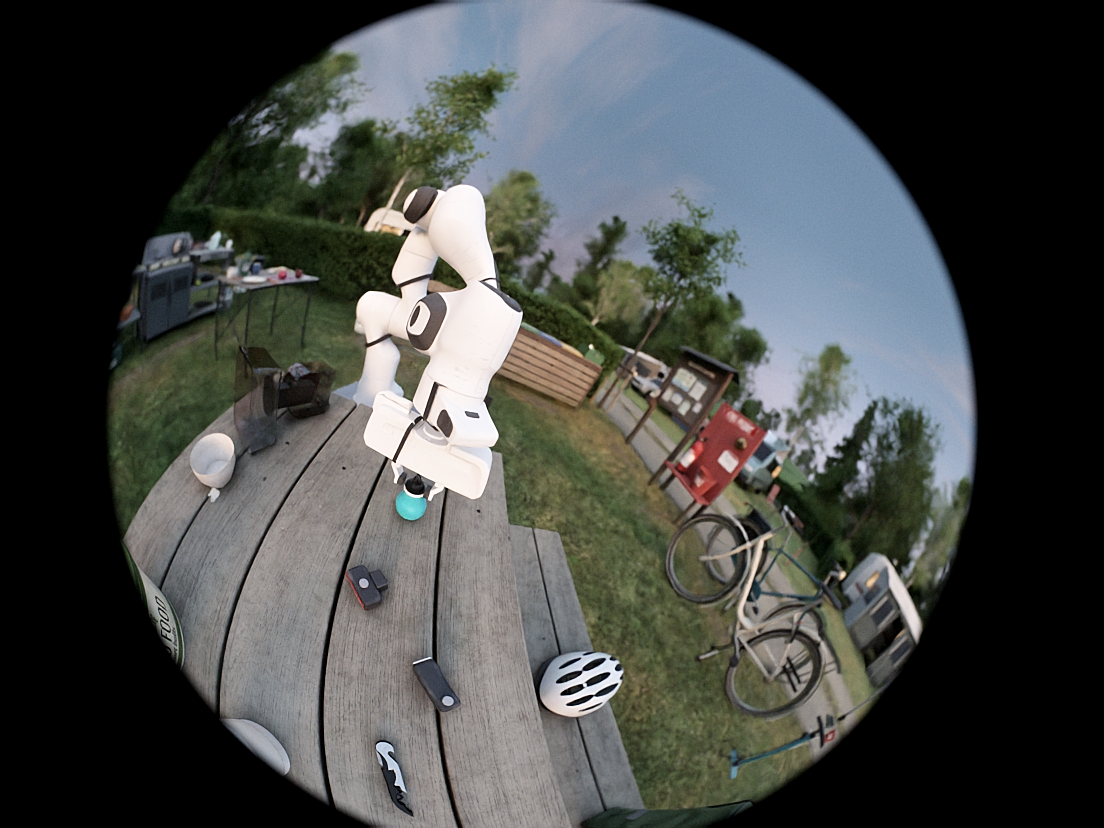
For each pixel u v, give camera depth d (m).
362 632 0.188
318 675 0.101
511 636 0.292
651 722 0.535
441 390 0.273
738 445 2.240
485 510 0.503
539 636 0.546
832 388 8.603
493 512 0.509
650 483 2.998
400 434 0.315
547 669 0.419
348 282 2.804
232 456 0.182
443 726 0.128
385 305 0.556
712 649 1.047
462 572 0.355
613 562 1.552
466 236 0.345
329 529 0.275
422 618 0.254
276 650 0.085
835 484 6.899
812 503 8.663
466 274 0.410
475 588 0.341
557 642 0.552
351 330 2.483
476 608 0.310
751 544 1.152
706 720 0.490
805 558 4.622
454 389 0.274
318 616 0.165
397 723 0.105
